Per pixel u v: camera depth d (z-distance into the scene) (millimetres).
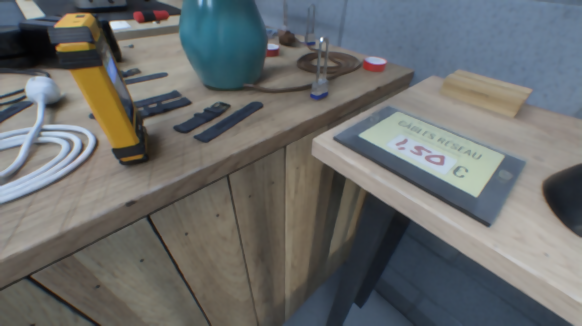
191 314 418
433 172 277
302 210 515
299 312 986
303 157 415
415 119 368
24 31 437
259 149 328
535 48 406
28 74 453
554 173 281
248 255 453
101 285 264
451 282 745
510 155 317
